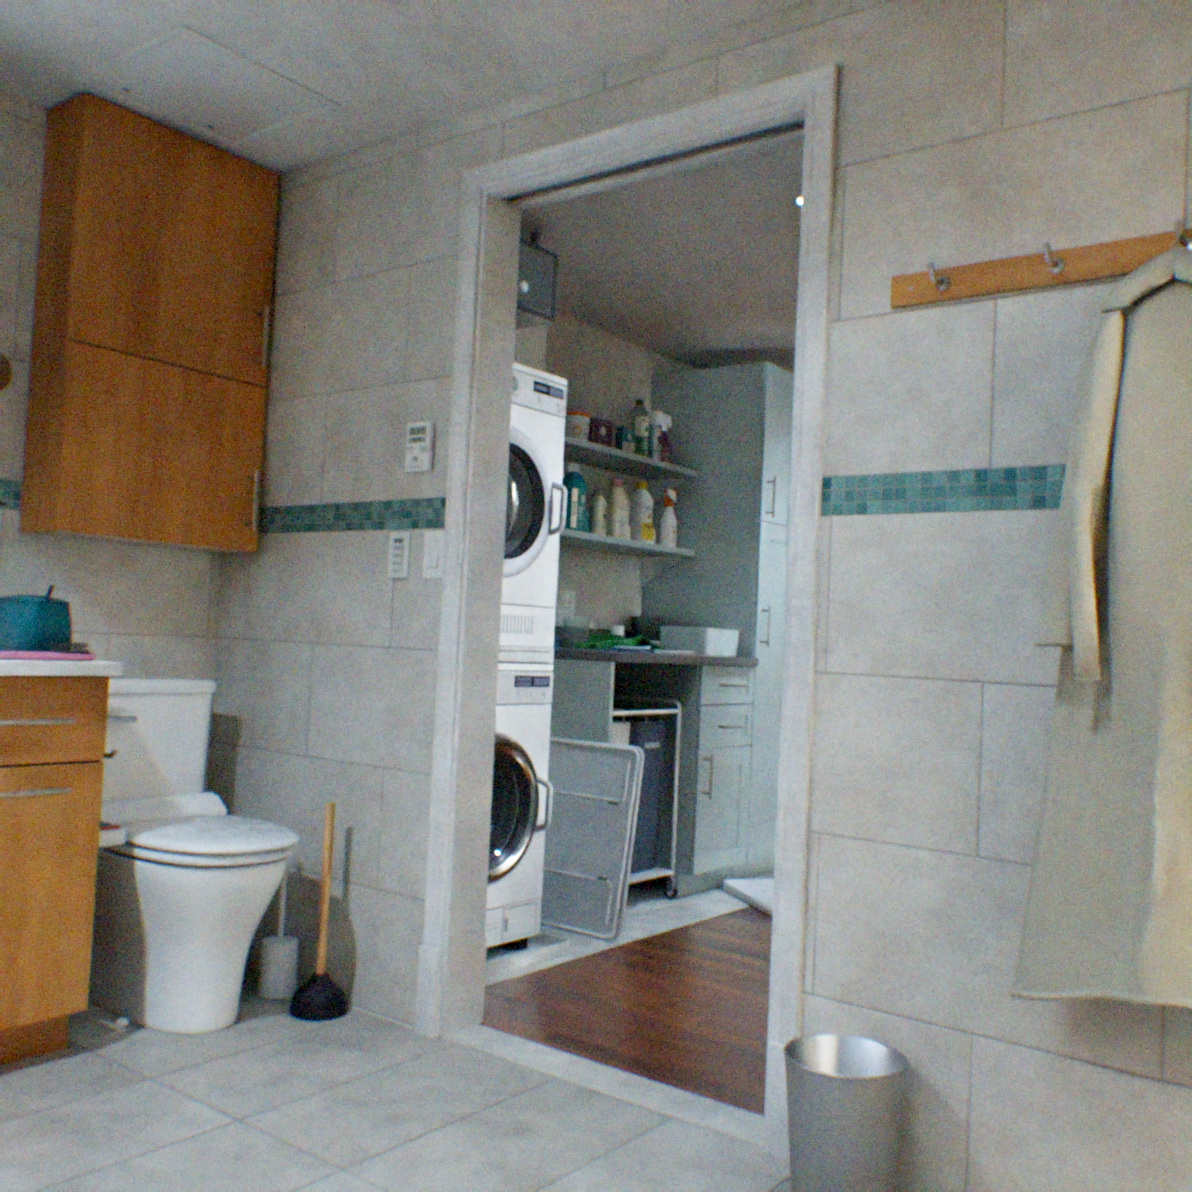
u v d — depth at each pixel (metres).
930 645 2.087
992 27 2.087
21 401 2.924
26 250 2.929
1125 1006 1.857
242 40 2.578
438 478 2.870
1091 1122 1.877
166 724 3.029
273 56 2.644
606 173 2.701
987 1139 1.975
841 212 2.246
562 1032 2.829
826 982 2.169
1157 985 1.691
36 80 2.817
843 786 2.172
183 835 2.670
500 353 2.878
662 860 4.462
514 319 2.918
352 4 2.409
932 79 2.150
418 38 2.534
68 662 2.453
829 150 2.252
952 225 2.110
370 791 2.951
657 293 4.291
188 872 2.607
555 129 2.706
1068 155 1.992
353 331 3.098
